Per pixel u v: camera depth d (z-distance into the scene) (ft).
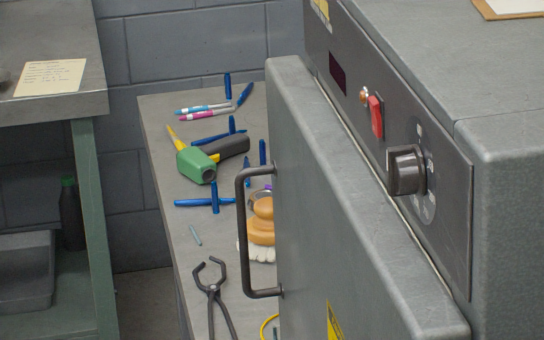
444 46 3.409
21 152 11.437
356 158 3.825
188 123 8.195
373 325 3.343
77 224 10.856
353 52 3.849
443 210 3.074
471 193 2.844
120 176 11.737
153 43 11.249
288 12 11.383
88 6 10.481
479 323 2.936
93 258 9.354
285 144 4.443
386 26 3.590
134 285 11.949
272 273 6.326
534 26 3.525
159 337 11.083
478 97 3.058
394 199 3.618
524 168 2.767
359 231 3.404
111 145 11.586
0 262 10.861
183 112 8.324
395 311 3.064
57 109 8.665
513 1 3.694
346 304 3.685
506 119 2.916
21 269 10.727
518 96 3.051
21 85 8.813
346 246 3.573
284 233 4.741
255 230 6.442
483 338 2.946
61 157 11.536
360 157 3.835
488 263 2.856
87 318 9.960
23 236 11.053
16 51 9.506
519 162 2.758
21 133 11.359
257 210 6.416
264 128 8.055
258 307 6.030
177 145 7.774
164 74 11.395
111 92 11.366
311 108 4.215
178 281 6.555
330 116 4.143
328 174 3.747
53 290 10.076
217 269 6.392
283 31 11.451
